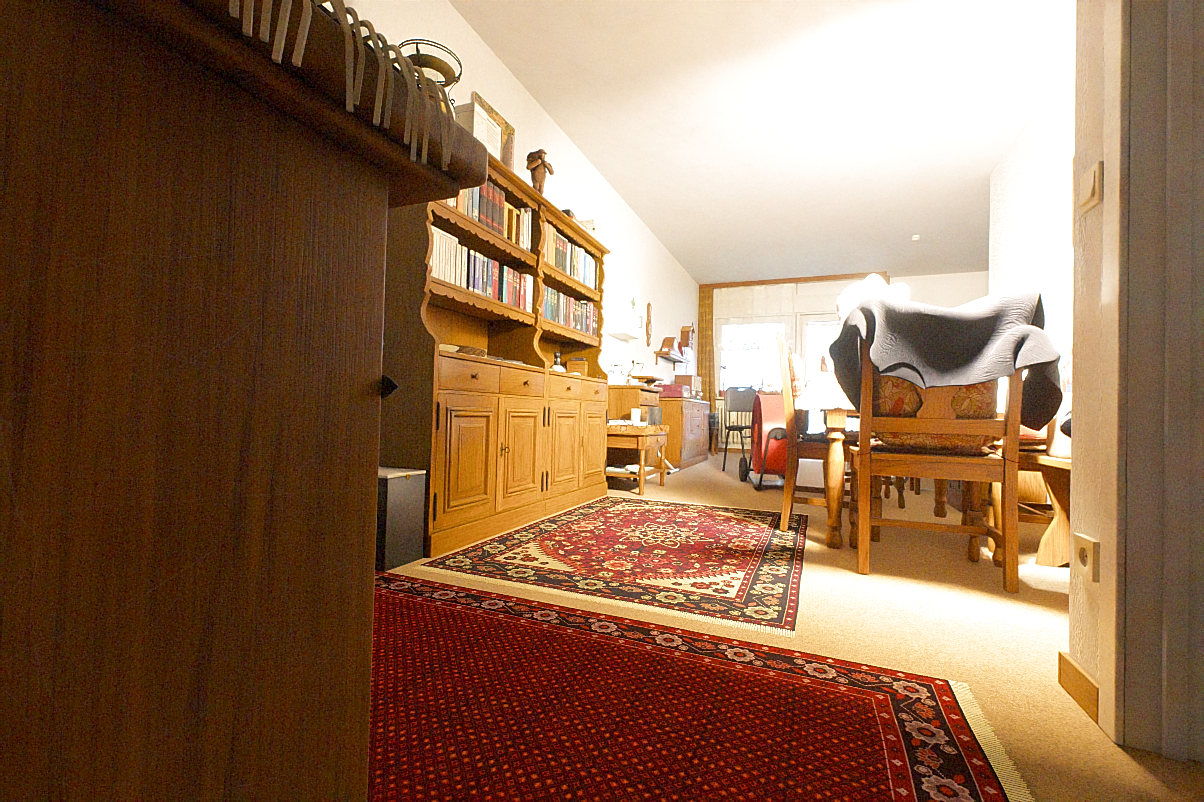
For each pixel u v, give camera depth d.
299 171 0.190
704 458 6.405
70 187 0.132
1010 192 3.726
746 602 1.558
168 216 0.152
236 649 0.173
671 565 1.920
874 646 1.289
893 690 1.073
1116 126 0.951
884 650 1.269
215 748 0.167
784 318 7.853
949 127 3.531
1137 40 0.933
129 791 0.146
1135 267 0.925
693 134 3.706
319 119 0.190
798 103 3.307
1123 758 0.880
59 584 0.132
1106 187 0.980
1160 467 0.906
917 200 4.711
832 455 2.263
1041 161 3.212
